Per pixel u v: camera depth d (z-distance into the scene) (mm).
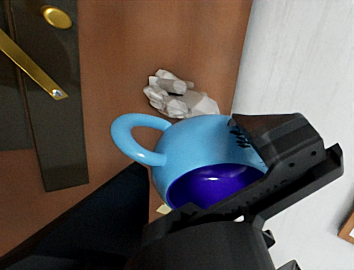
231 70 343
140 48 196
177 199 155
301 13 306
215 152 124
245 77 377
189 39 242
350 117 354
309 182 97
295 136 83
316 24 307
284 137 84
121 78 193
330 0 288
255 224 83
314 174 93
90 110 180
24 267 58
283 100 375
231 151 130
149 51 206
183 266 52
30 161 154
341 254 494
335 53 318
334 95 346
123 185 102
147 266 52
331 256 507
